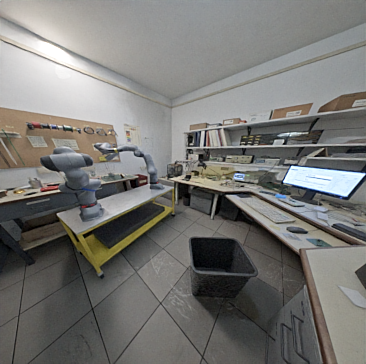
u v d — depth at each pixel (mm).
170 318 731
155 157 2416
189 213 1962
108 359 587
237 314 749
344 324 323
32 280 943
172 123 2447
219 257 981
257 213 1026
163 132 2375
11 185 1146
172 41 1067
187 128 2254
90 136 1484
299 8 819
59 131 1268
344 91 1063
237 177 1739
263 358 590
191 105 2048
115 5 804
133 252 1205
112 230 1180
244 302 809
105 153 1376
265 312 759
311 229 817
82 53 1201
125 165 1975
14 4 800
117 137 1745
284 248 1259
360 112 936
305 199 1122
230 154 1719
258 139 1449
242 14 856
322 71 1102
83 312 757
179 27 946
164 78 1611
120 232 1152
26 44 983
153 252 1206
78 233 724
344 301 372
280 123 1312
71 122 1316
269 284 918
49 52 1079
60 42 1079
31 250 1227
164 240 1368
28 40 985
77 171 634
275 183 1482
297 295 526
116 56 1238
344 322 326
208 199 1775
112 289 884
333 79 1079
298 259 1131
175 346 626
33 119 1116
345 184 863
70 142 1359
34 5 805
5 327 692
